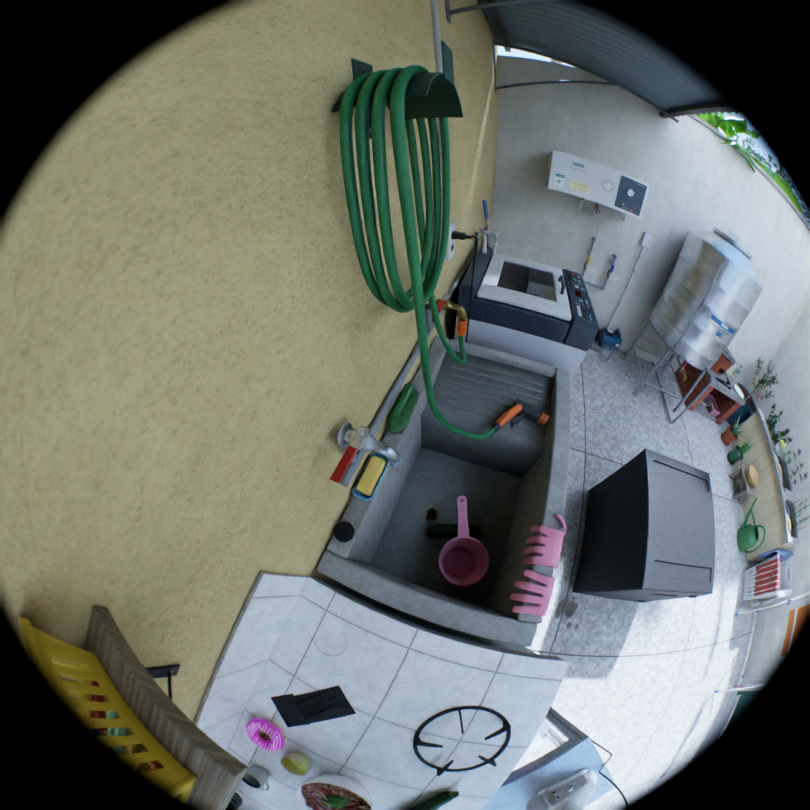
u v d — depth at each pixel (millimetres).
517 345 1016
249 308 227
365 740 255
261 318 247
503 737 237
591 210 1269
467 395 885
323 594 477
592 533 1076
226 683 230
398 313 603
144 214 87
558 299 891
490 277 995
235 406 249
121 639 71
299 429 376
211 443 227
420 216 444
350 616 448
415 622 524
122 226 75
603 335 1923
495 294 904
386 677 362
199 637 205
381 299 406
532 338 956
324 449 464
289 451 365
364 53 123
